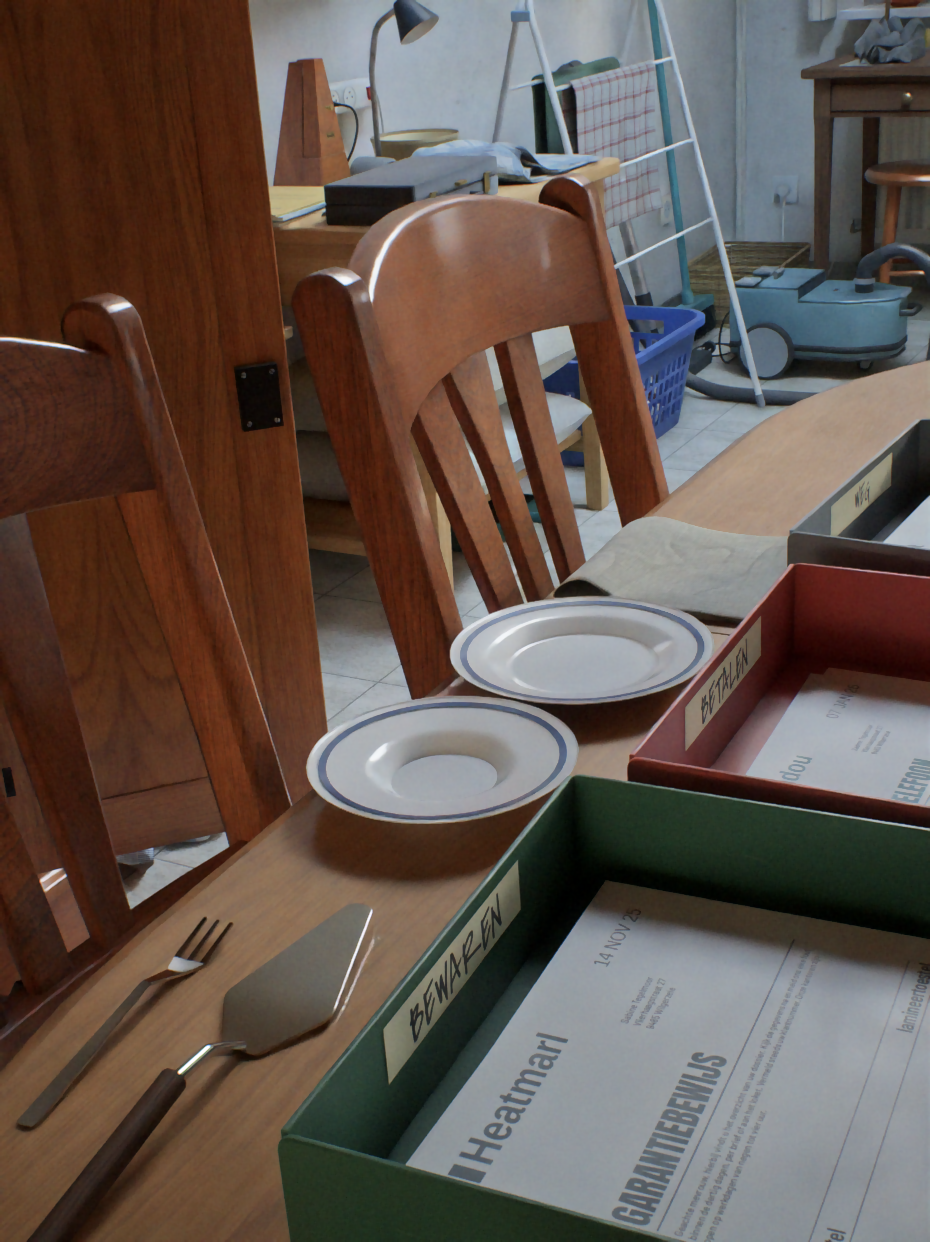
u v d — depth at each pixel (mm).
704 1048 616
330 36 3310
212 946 733
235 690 1158
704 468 1321
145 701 1955
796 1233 528
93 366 1080
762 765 843
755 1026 626
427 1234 515
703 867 724
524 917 699
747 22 5260
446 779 857
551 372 3237
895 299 4252
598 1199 547
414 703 913
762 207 5460
